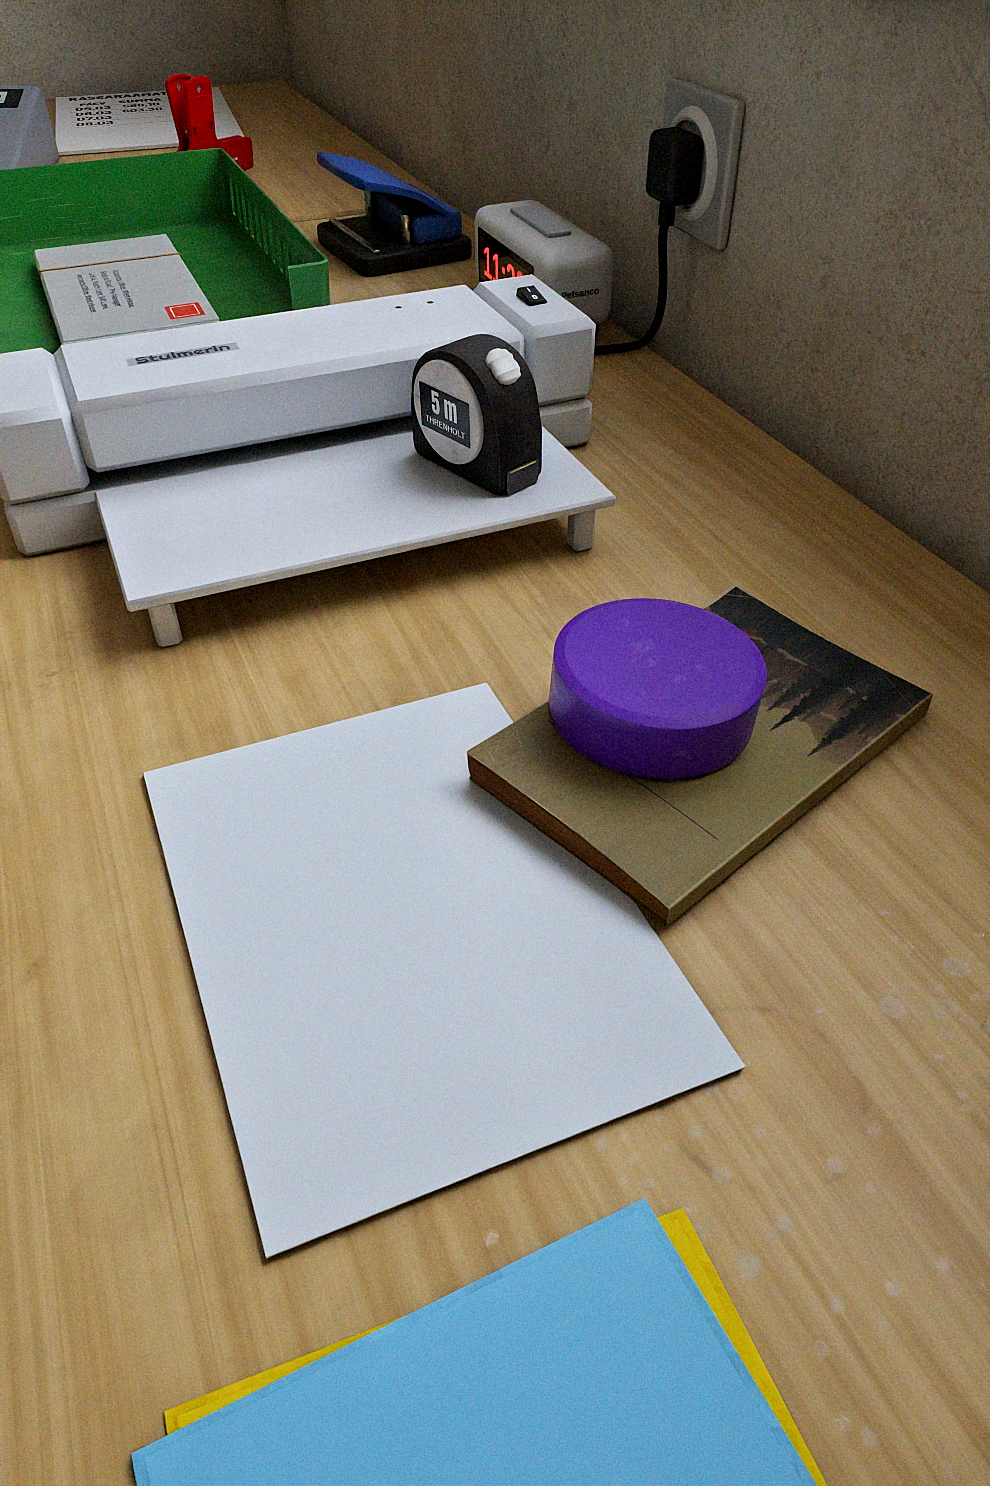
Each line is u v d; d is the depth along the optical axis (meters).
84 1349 0.288
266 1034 0.356
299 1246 0.307
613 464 0.659
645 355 0.785
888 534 0.593
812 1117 0.334
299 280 0.750
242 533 0.541
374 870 0.409
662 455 0.667
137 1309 0.295
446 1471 0.264
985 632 0.523
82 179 0.962
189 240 0.986
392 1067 0.346
